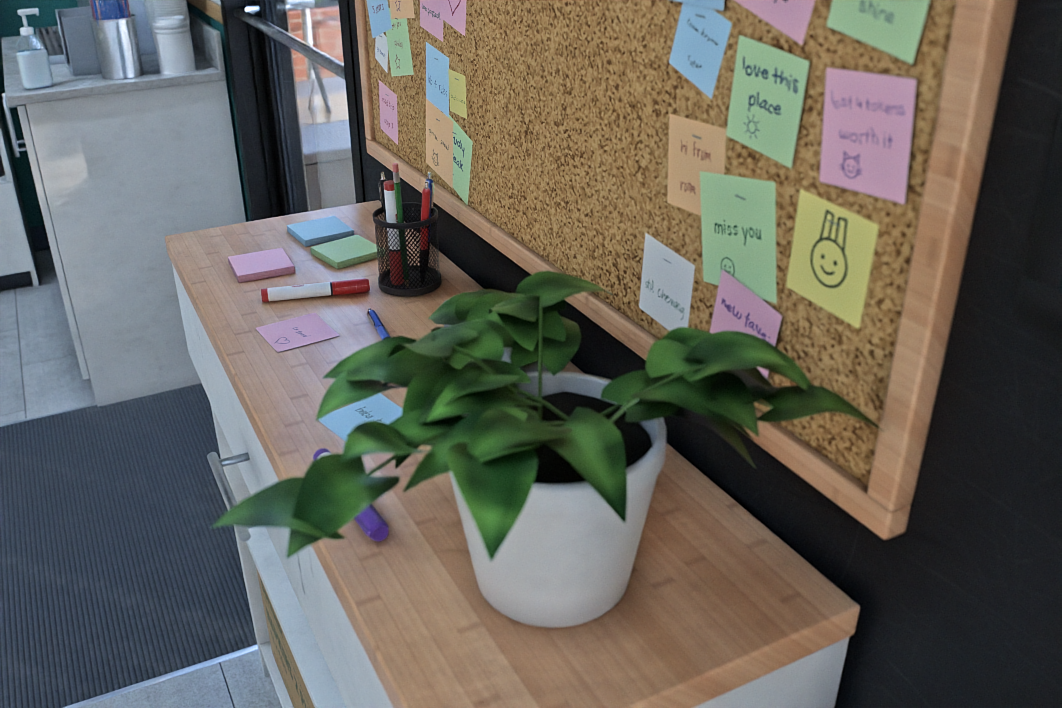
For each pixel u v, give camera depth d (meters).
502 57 1.051
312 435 0.938
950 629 0.659
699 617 0.713
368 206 1.538
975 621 0.636
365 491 0.581
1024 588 0.594
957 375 0.606
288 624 1.386
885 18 0.575
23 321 3.266
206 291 1.246
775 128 0.686
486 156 1.148
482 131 1.142
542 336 0.734
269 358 1.080
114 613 2.000
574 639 0.694
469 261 1.306
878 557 0.710
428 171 1.332
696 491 0.853
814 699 0.757
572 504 0.624
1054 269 0.520
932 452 0.640
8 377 2.912
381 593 0.738
